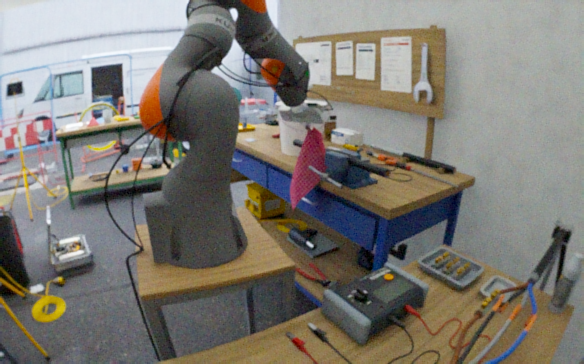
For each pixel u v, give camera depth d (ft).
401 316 2.444
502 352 1.876
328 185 4.332
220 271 2.369
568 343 3.035
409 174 4.629
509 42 3.670
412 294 2.462
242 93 37.863
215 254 2.427
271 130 7.938
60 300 5.402
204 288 2.204
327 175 3.998
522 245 4.014
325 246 6.844
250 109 25.239
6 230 5.041
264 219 8.253
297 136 5.445
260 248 2.716
